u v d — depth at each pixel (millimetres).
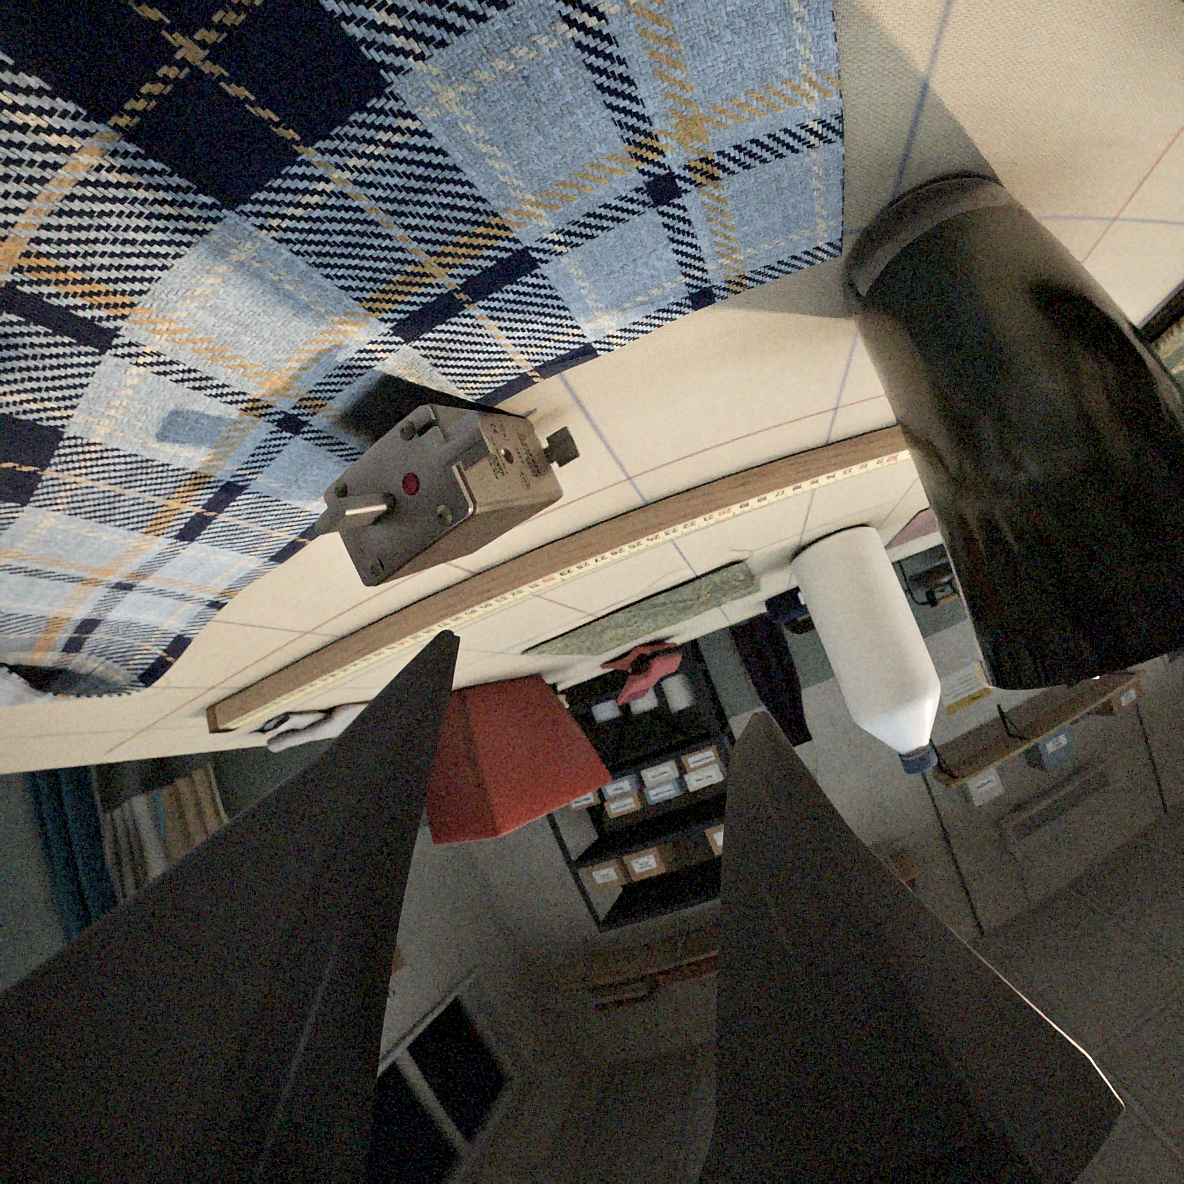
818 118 68
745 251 98
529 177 59
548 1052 1743
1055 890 2286
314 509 106
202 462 66
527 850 2158
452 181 53
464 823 400
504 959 1889
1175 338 198
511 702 484
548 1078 1617
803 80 59
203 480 70
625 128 58
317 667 192
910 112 71
